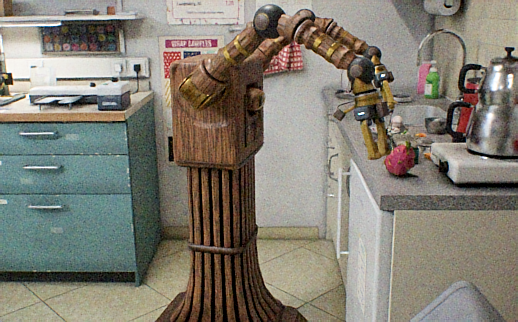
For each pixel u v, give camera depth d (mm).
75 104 2811
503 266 1479
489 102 1500
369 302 1615
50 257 2817
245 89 1867
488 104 1504
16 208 2756
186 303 2098
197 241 2017
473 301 1031
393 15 3057
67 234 2781
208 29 3114
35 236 2791
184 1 3076
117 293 2802
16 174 2710
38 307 2683
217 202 1953
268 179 3326
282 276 2949
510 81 1460
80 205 2739
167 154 3301
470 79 1880
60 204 2741
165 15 3103
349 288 2047
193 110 1857
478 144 1520
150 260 3120
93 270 2827
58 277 2922
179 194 3372
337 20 3075
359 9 3055
